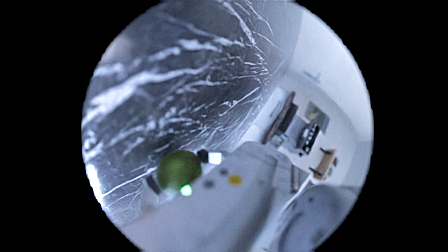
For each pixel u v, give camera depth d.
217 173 0.074
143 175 0.081
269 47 0.131
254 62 0.134
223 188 0.060
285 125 0.513
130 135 0.050
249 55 0.110
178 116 0.090
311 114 0.815
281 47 0.173
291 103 0.534
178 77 0.062
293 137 0.593
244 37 0.076
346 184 0.352
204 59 0.068
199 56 0.062
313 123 0.481
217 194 0.054
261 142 0.537
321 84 0.502
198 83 0.084
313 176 0.682
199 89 0.090
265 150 0.112
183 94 0.078
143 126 0.059
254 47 0.103
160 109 0.067
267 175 0.075
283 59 0.262
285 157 0.097
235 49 0.084
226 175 0.072
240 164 0.086
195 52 0.056
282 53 0.211
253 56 0.119
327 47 0.183
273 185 0.061
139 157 0.067
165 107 0.070
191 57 0.058
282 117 0.497
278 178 0.067
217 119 0.165
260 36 0.090
